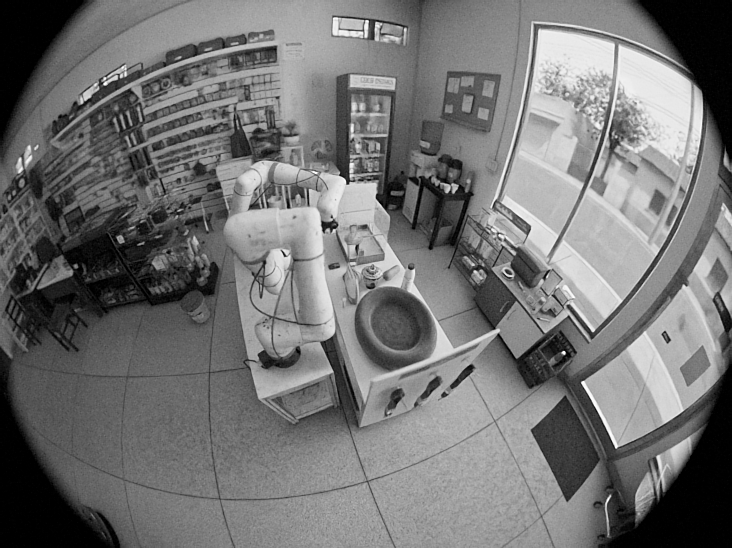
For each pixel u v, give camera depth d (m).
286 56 2.002
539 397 1.313
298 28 1.771
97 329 1.401
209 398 1.276
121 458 0.615
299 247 0.642
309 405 1.236
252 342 0.965
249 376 1.467
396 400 0.714
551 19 0.610
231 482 0.852
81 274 1.221
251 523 0.654
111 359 1.231
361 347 0.959
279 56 1.960
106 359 1.207
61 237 1.590
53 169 1.021
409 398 0.924
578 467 0.730
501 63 1.329
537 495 0.697
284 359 0.858
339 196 1.101
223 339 1.672
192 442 0.989
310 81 2.333
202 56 1.431
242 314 1.077
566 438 0.973
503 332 1.682
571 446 0.903
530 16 0.753
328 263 1.357
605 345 0.996
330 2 1.592
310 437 1.189
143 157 2.037
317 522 0.744
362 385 0.829
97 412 0.782
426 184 2.492
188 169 2.459
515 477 0.870
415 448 1.149
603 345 1.015
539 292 1.503
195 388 1.307
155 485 0.606
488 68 1.492
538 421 1.161
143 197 1.371
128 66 1.082
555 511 0.515
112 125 1.463
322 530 0.702
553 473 0.788
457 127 2.234
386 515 0.800
